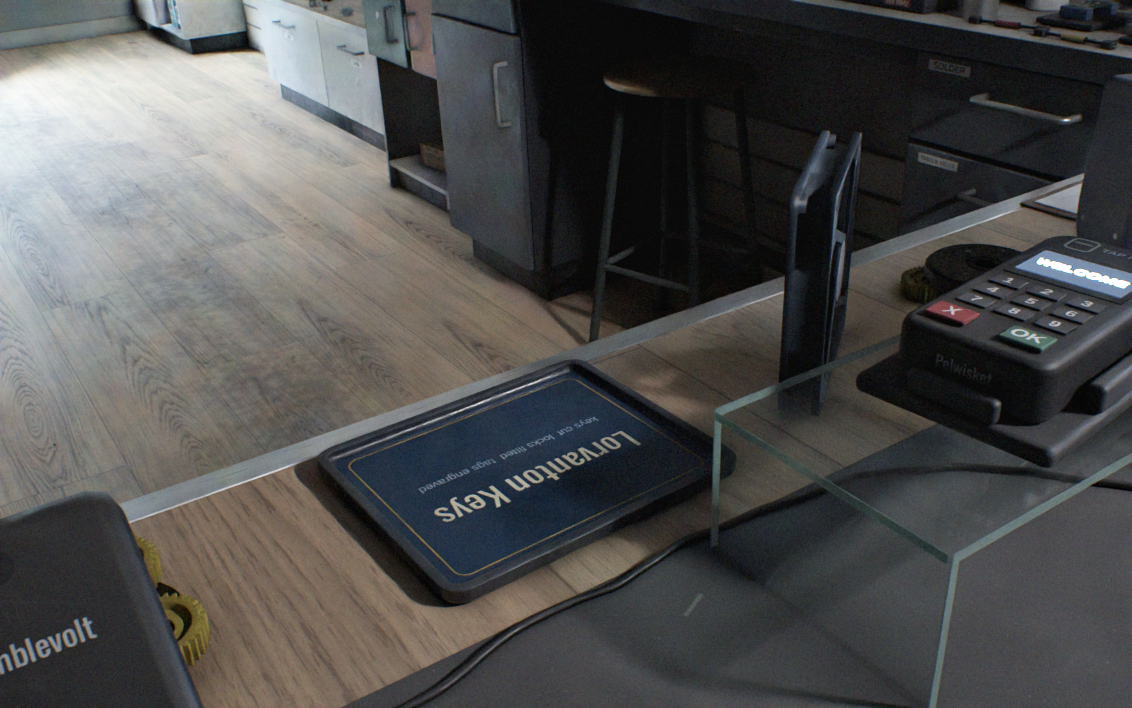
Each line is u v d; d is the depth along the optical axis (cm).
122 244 327.2
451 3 263.2
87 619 26.0
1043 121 140.1
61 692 24.9
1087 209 83.4
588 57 256.4
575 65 255.1
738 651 47.7
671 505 58.0
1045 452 44.1
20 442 226.4
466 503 57.9
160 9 595.5
